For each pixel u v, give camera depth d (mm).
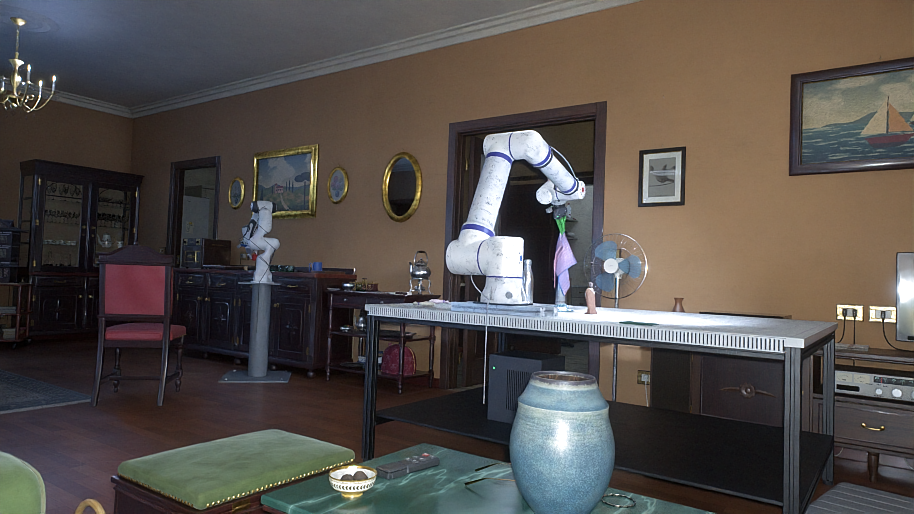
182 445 3168
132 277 4055
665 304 4009
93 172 7382
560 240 3641
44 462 2833
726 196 3828
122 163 8050
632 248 4155
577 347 8493
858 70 3433
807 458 2505
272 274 5537
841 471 3150
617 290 3930
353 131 5760
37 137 7264
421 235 5222
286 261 6220
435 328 5084
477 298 5220
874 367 3349
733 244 3790
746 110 3787
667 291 4006
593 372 4255
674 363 3672
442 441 3415
